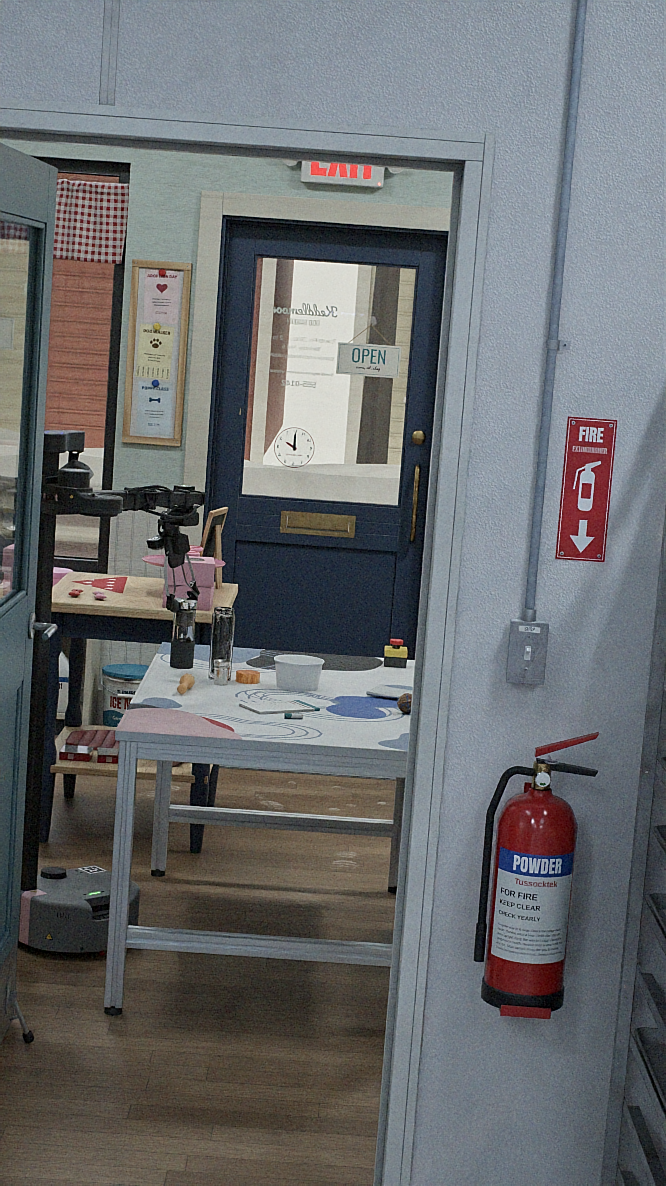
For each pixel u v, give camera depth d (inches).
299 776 306.01
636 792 148.00
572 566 145.69
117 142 144.74
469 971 150.08
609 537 145.36
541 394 143.96
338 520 332.96
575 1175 152.24
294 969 217.55
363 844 270.05
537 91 140.98
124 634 256.19
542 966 143.19
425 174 319.44
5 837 185.56
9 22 140.73
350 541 331.59
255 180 319.88
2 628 172.51
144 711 205.05
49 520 211.74
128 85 141.24
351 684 227.77
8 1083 181.05
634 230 142.26
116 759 261.41
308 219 319.95
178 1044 193.42
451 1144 152.01
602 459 144.47
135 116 141.08
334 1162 169.41
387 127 140.98
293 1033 198.54
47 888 218.79
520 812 142.44
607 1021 150.50
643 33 140.34
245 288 325.96
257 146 142.58
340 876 254.16
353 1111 180.41
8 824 186.79
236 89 141.20
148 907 235.64
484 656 146.70
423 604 149.23
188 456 325.50
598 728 147.35
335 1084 186.35
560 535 145.28
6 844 186.46
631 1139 151.79
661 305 142.98
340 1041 197.30
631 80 140.80
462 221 141.84
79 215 321.62
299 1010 205.09
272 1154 170.10
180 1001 205.19
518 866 142.33
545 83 140.90
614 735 147.41
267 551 332.54
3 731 179.96
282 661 221.33
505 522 145.29
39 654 213.53
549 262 142.64
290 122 141.01
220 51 140.84
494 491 144.98
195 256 321.67
